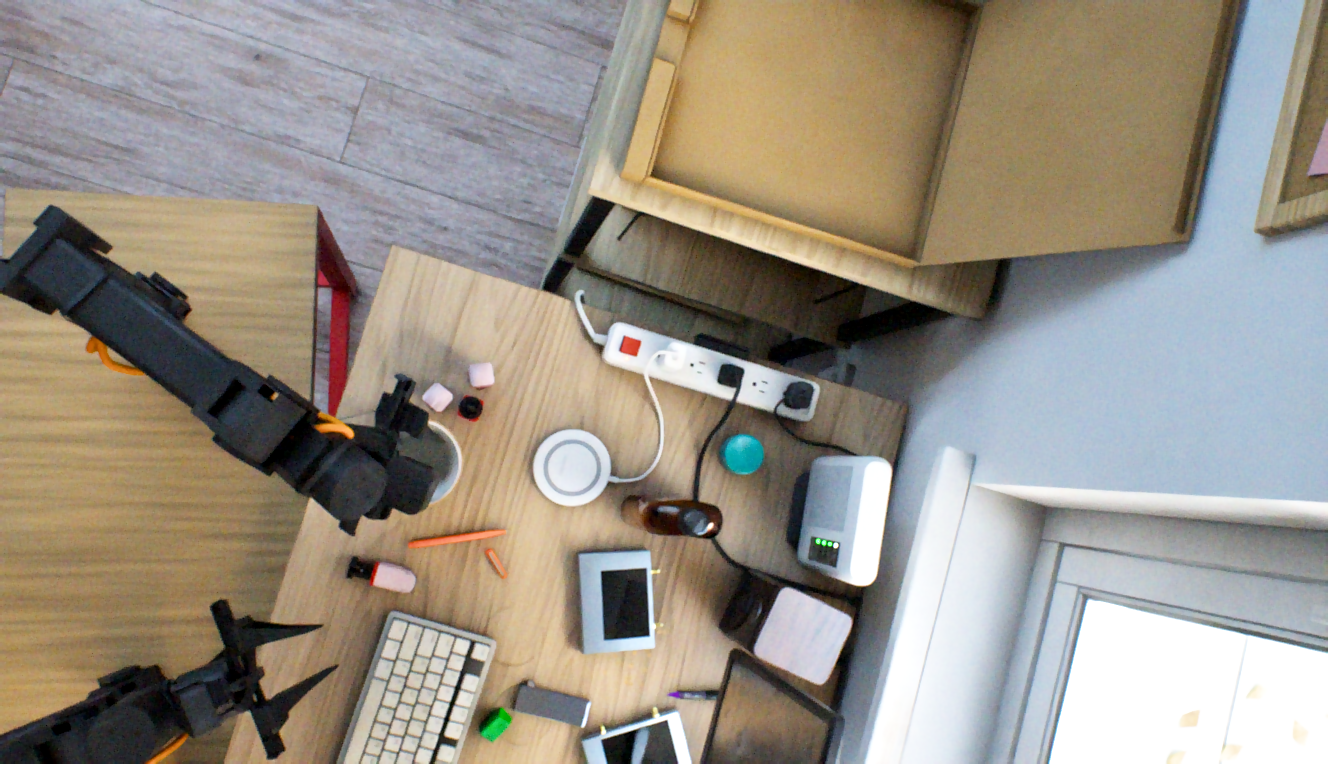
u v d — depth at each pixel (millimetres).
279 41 2033
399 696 1263
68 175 1945
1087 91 1116
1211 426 879
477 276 1340
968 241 1198
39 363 1328
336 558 1285
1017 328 1249
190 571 1346
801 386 1337
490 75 2107
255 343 1379
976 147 1231
